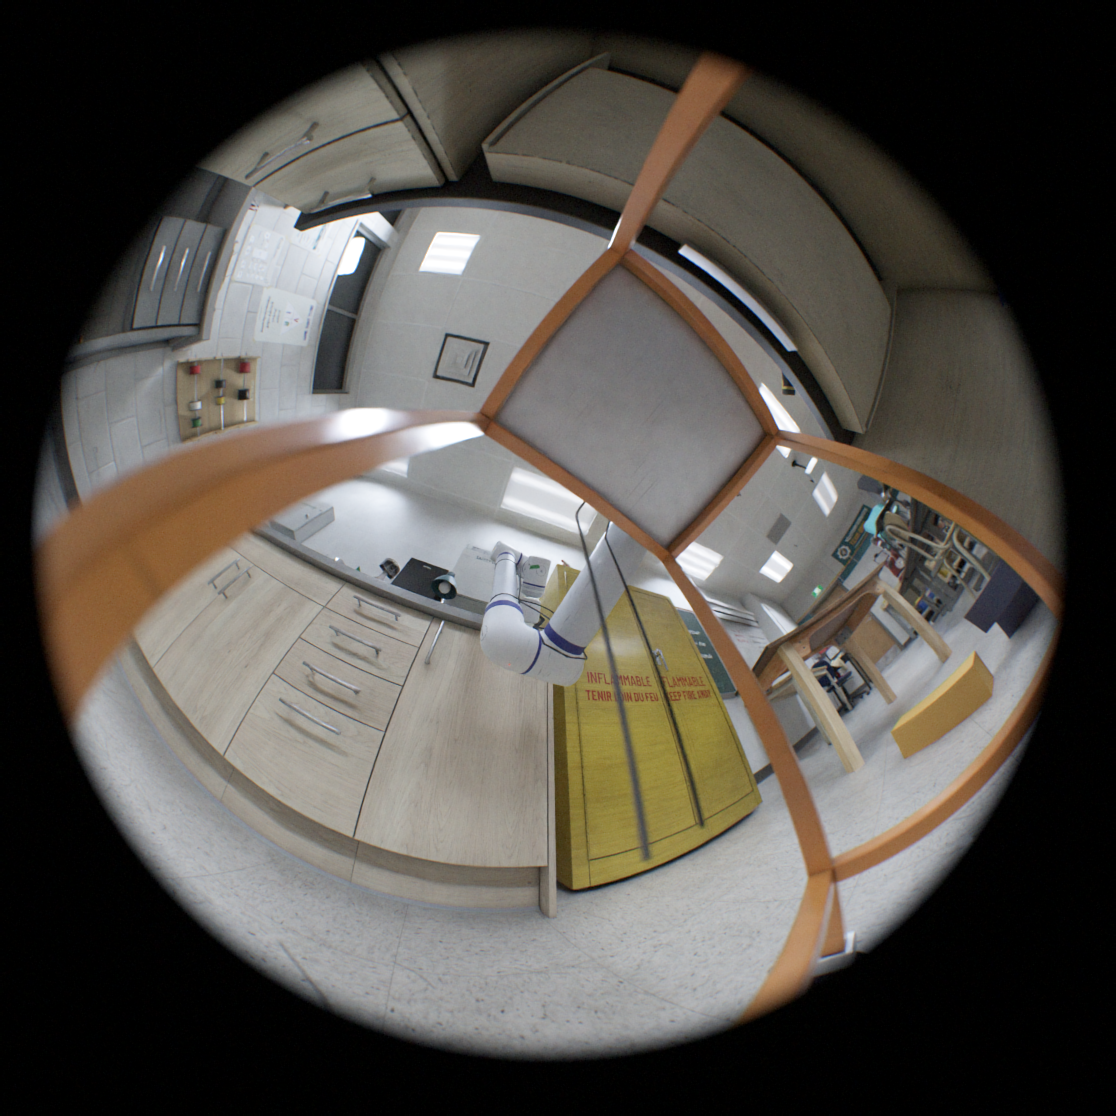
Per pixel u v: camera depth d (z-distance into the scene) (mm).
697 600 300
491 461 2398
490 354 1789
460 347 1731
